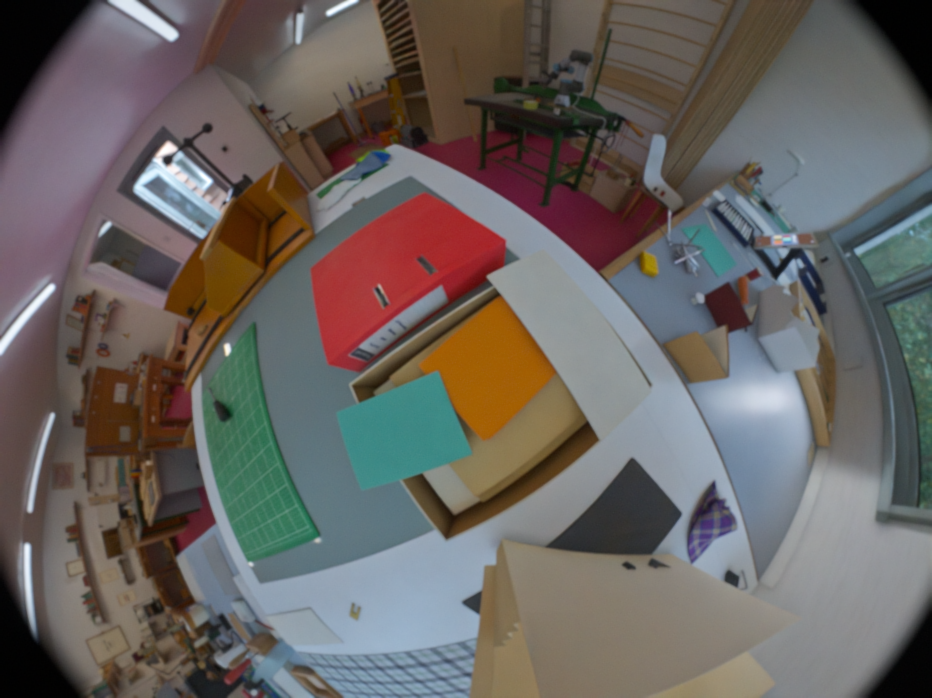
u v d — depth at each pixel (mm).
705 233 330
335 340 235
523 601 97
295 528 224
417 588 195
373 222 331
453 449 196
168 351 1142
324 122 1963
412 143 1998
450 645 150
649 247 323
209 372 344
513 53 979
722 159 631
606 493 218
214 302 294
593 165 1718
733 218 352
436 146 2041
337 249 321
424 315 291
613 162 1687
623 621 58
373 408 208
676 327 273
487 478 200
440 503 216
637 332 277
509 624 85
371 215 402
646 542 182
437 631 163
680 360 246
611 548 190
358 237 320
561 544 204
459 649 146
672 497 199
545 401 217
